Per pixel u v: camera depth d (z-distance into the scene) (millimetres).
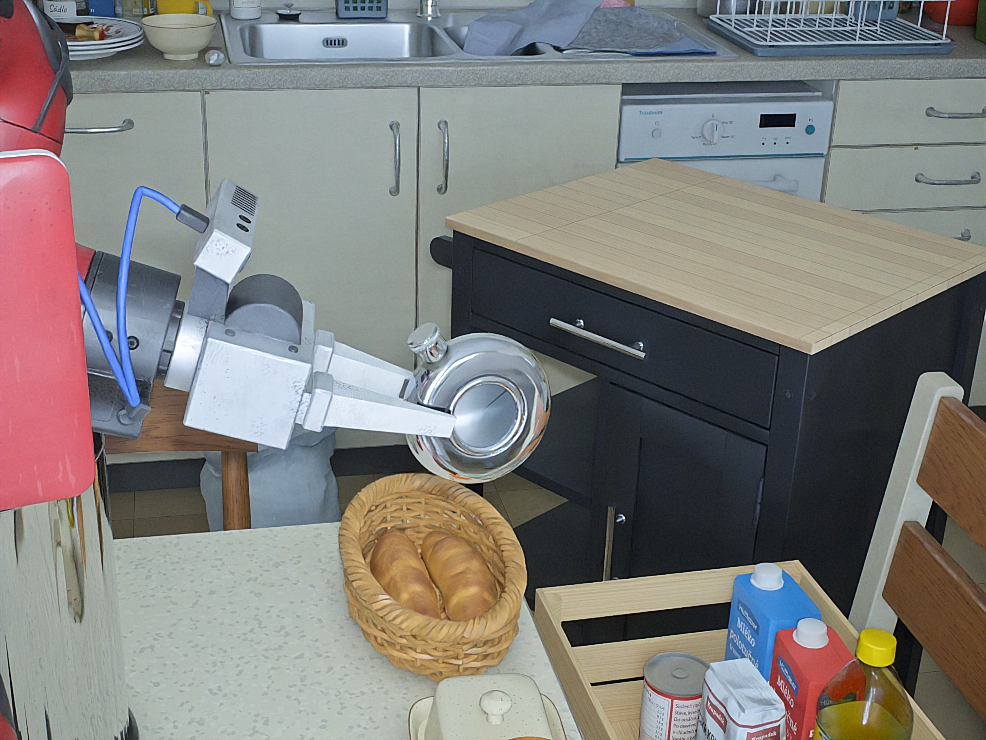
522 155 2820
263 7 3148
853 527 1861
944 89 2952
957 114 2934
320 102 2694
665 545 1845
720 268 1792
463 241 1943
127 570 1341
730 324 1655
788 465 1663
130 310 831
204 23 2724
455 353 895
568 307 1840
